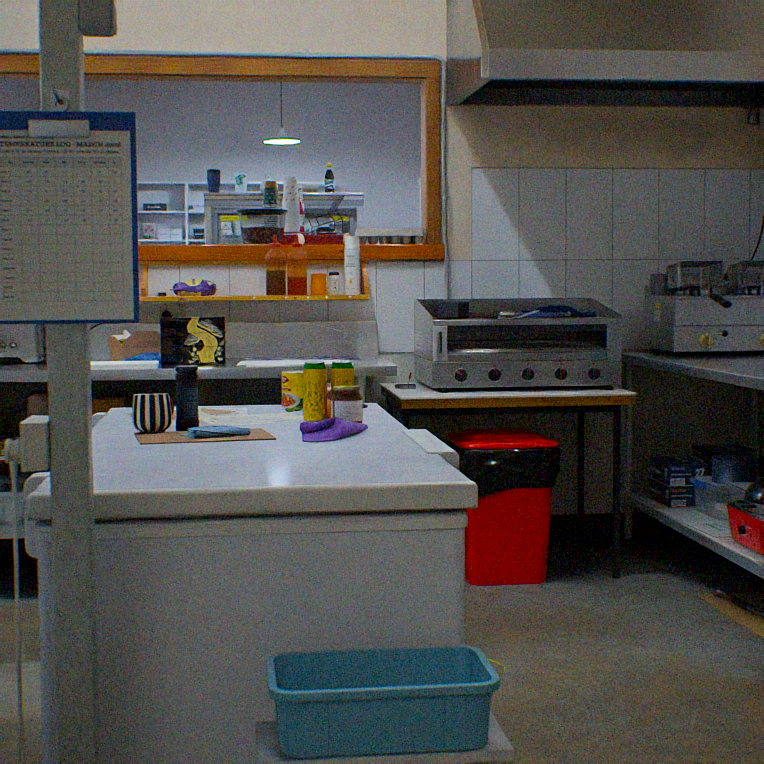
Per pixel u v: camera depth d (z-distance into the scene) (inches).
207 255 224.98
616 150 233.68
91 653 80.69
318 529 87.75
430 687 78.64
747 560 179.07
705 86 233.19
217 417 131.93
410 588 89.02
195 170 619.12
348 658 86.39
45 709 86.82
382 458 101.55
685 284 219.40
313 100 623.46
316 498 87.65
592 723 143.18
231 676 87.96
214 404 228.23
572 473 236.87
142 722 87.46
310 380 126.59
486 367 210.54
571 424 236.21
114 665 86.96
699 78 202.32
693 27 205.38
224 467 97.19
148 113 614.66
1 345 213.03
